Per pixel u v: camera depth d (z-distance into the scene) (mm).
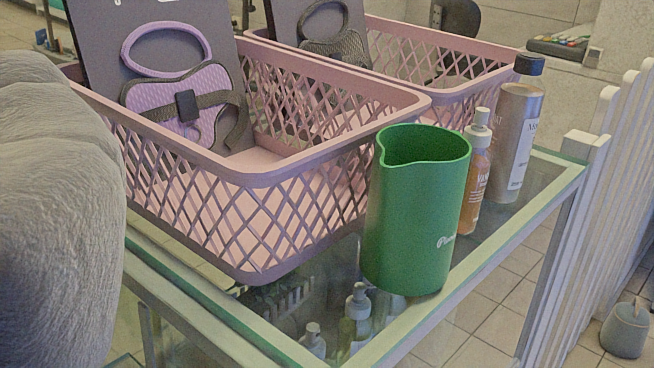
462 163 441
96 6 561
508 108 591
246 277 482
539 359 1170
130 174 609
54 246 244
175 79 627
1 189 238
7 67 358
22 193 239
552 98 1692
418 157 514
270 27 761
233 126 709
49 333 260
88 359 310
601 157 798
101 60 571
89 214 265
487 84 662
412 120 552
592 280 1376
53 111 343
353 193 529
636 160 1204
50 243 242
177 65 638
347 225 556
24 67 366
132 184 552
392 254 471
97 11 562
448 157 498
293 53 677
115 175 293
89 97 509
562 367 1642
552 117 1712
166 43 625
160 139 464
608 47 1541
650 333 1797
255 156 715
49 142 290
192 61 653
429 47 3049
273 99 708
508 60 771
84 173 270
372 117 613
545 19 2592
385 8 2909
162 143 465
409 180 433
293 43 772
